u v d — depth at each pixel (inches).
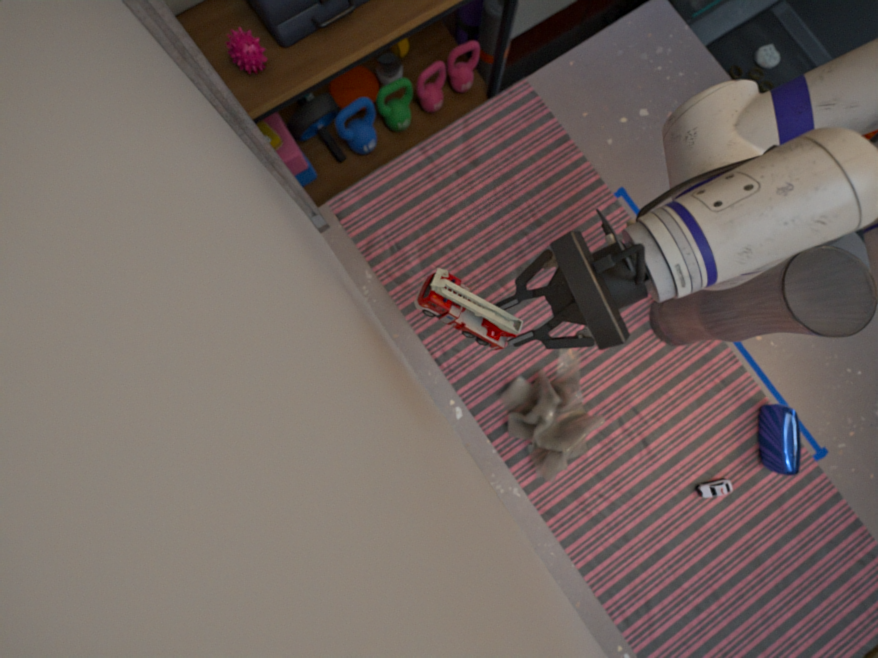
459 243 30.23
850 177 9.63
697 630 27.51
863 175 9.52
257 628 2.09
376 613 3.26
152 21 12.50
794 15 60.33
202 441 2.62
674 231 11.82
